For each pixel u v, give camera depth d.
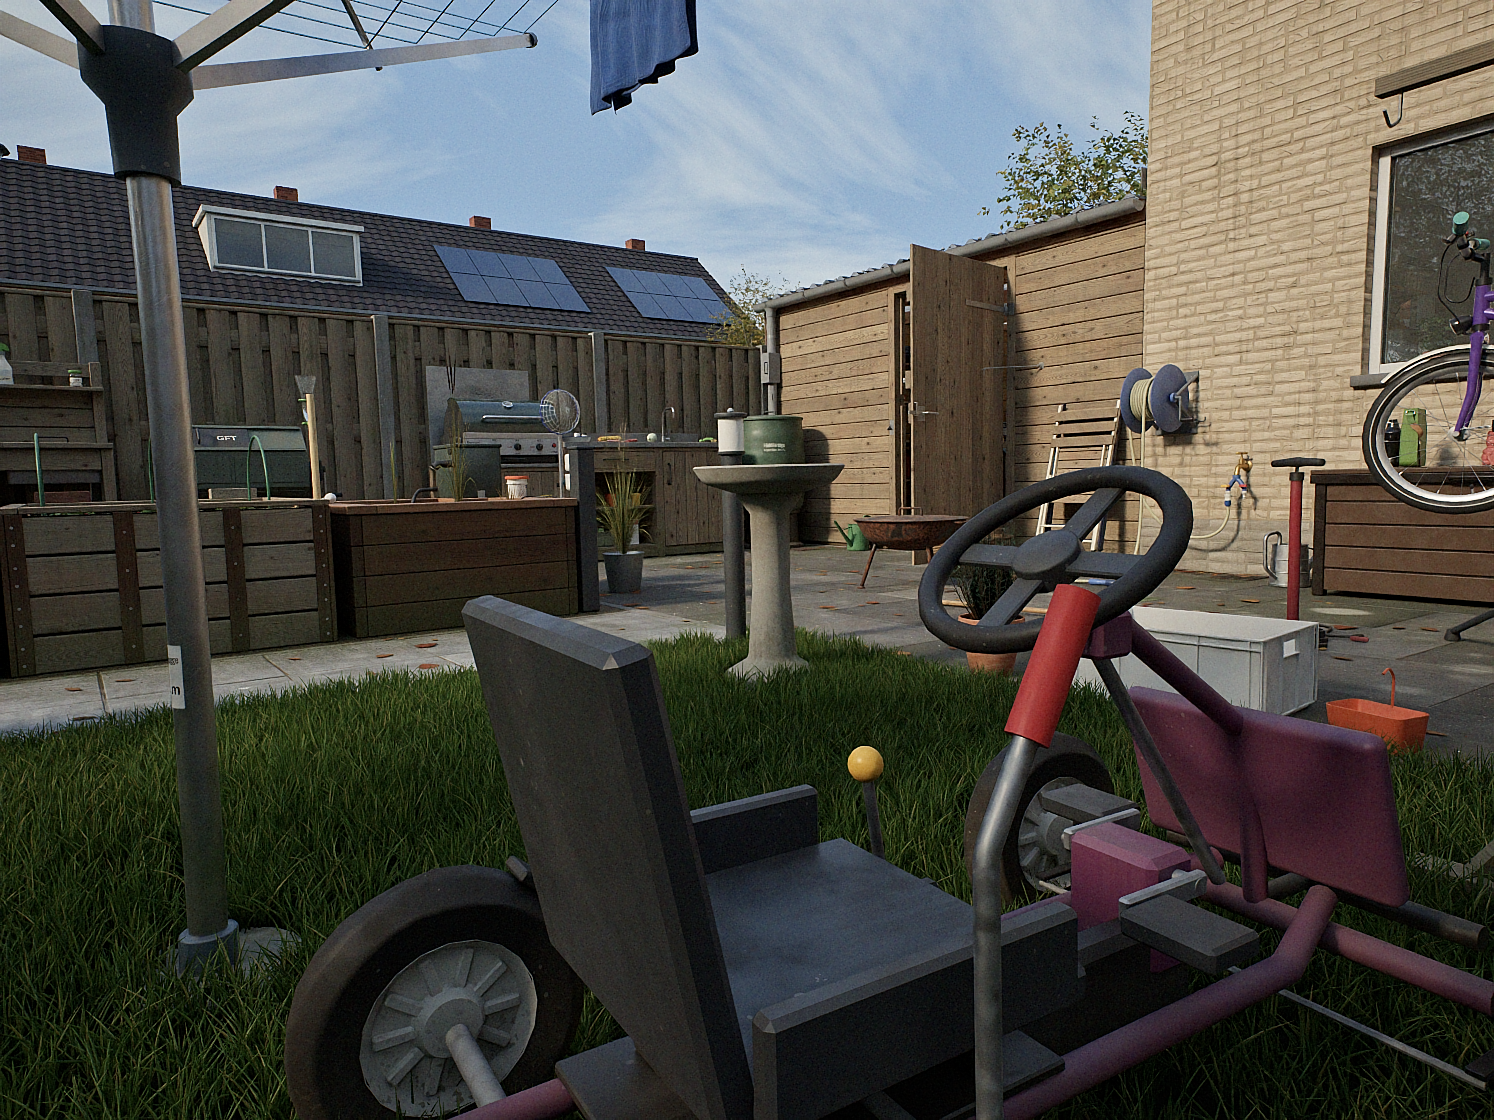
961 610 4.343
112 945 1.274
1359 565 4.412
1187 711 1.076
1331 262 5.013
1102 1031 0.879
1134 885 0.914
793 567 6.537
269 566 3.759
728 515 3.401
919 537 4.928
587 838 0.607
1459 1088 0.964
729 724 2.220
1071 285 6.264
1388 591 4.325
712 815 0.870
